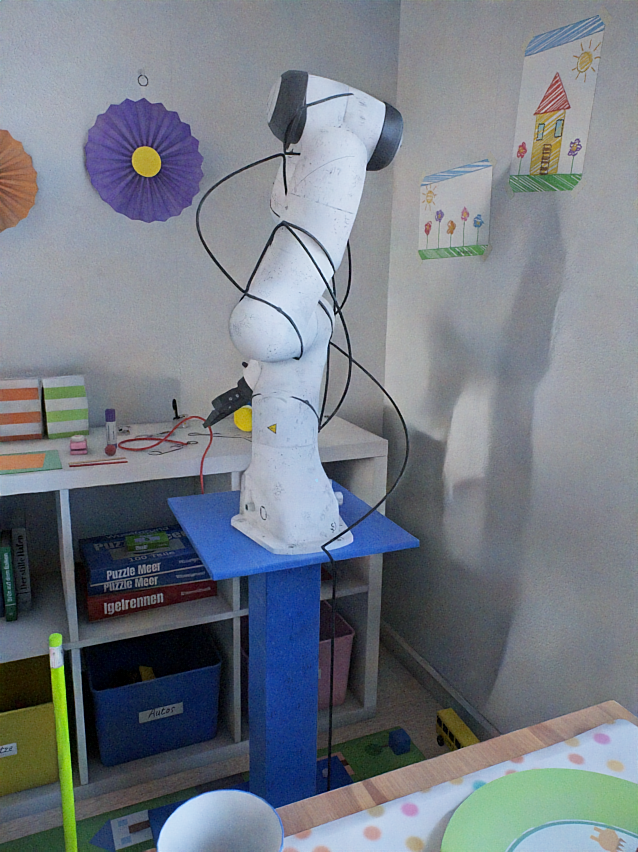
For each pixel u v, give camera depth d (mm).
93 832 1376
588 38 1207
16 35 1433
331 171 945
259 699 1188
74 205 1551
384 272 1917
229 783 1516
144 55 1543
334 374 1922
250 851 417
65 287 1581
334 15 1700
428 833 487
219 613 1506
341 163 944
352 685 1789
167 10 1542
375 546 1032
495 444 1537
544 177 1332
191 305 1712
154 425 1688
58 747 403
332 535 1040
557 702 1411
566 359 1316
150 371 1705
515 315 1443
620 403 1203
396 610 2032
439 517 1775
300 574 1125
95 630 1425
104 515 1737
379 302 1931
